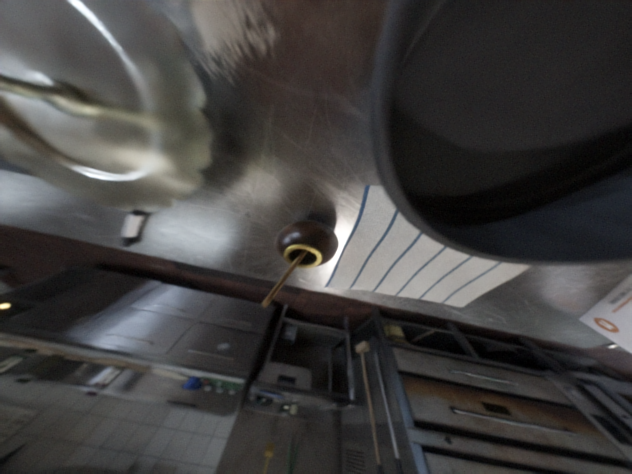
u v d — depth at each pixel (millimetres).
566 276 265
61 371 1302
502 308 333
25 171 248
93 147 182
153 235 317
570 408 1290
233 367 1252
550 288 285
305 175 212
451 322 1896
